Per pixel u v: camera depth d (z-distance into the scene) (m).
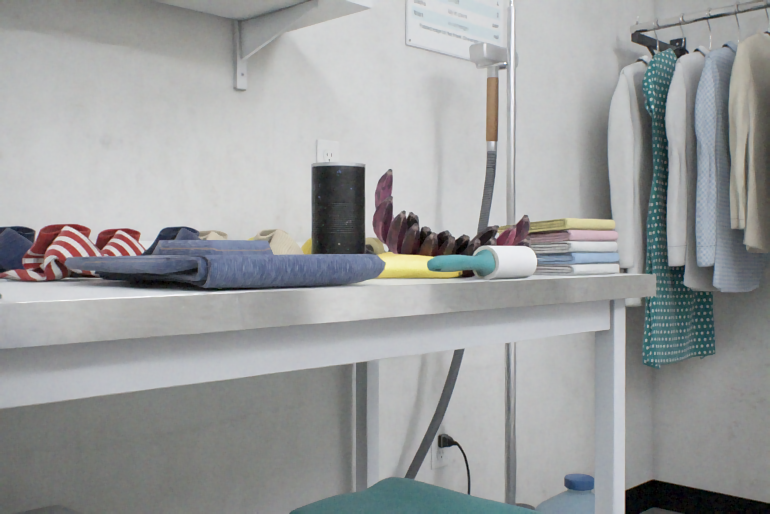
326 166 1.504
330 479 1.976
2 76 1.436
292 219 1.889
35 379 0.773
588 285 1.357
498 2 2.415
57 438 1.509
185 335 0.885
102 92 1.565
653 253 2.560
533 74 2.549
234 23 1.768
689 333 2.781
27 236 1.335
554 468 2.647
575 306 1.424
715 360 2.944
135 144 1.613
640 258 2.622
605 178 2.854
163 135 1.656
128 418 1.607
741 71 2.354
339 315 0.971
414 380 2.181
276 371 0.971
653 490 3.106
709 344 2.837
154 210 1.643
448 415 2.279
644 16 3.039
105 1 1.567
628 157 2.583
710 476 2.959
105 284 1.064
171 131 1.668
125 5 1.596
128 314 0.783
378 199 1.396
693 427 3.001
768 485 2.821
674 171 2.468
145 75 1.627
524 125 2.518
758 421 2.843
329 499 1.631
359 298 0.994
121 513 1.598
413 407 2.179
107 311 0.768
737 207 2.370
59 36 1.506
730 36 2.901
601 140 2.834
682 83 2.481
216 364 0.913
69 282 1.125
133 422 1.615
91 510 1.556
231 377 0.927
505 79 2.449
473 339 1.229
